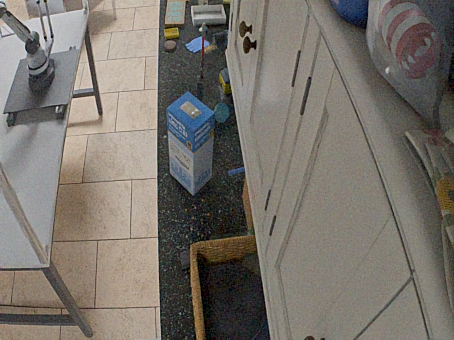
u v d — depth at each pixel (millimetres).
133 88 3085
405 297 303
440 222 245
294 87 615
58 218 2374
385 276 342
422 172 268
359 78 333
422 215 248
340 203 477
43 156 1609
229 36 1304
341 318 451
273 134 775
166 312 1176
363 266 392
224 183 1466
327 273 526
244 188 1382
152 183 2576
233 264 1067
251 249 1088
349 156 425
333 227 503
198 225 1360
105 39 3465
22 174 1547
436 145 259
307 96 559
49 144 1649
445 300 212
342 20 383
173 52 1896
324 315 536
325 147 523
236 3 1124
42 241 1379
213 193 1438
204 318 986
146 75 3182
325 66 479
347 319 432
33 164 1581
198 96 1657
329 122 503
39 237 1387
